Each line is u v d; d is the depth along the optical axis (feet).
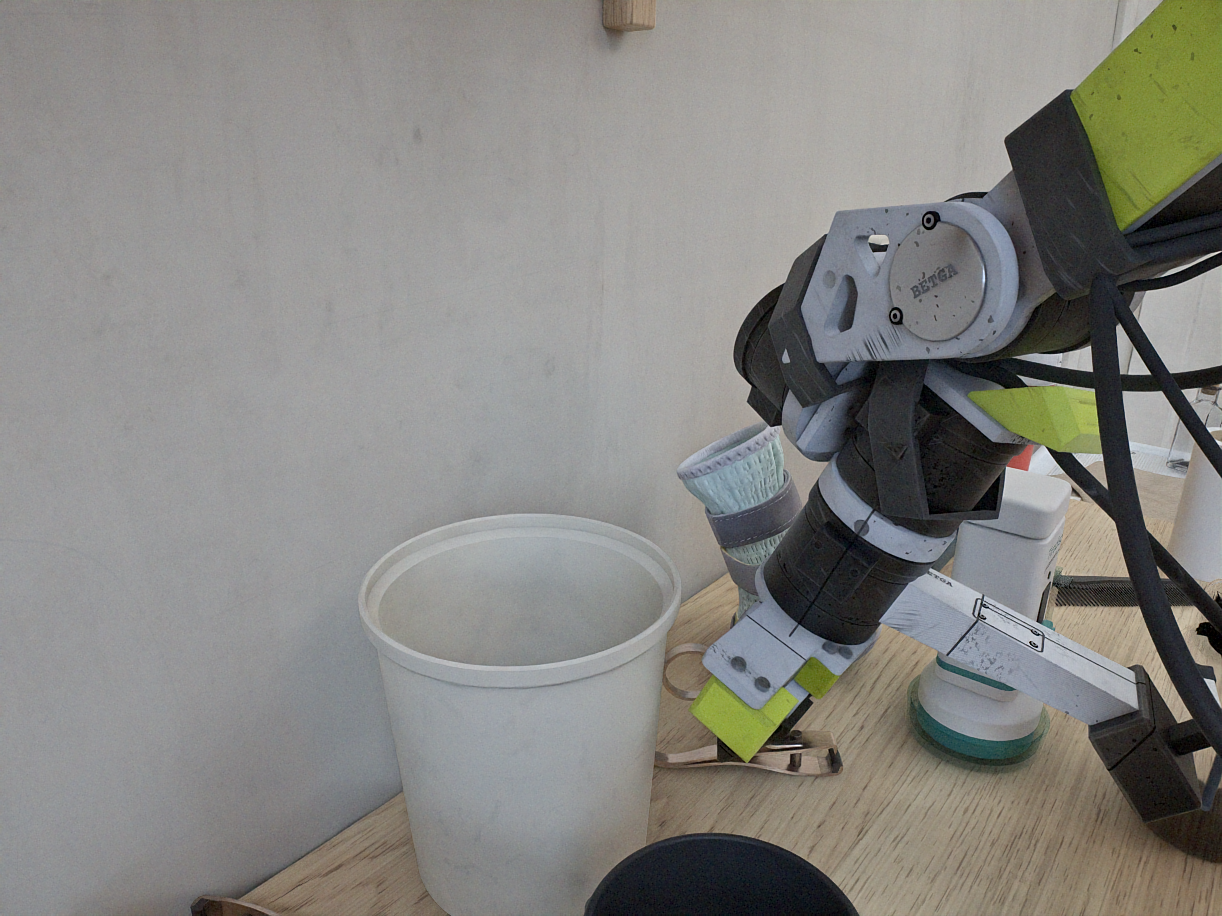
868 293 0.938
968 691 1.330
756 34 1.682
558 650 1.271
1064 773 1.320
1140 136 0.674
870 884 1.121
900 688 1.541
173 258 0.910
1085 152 0.704
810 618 1.120
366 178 1.075
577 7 1.289
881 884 1.121
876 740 1.404
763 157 1.804
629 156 1.464
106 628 0.940
